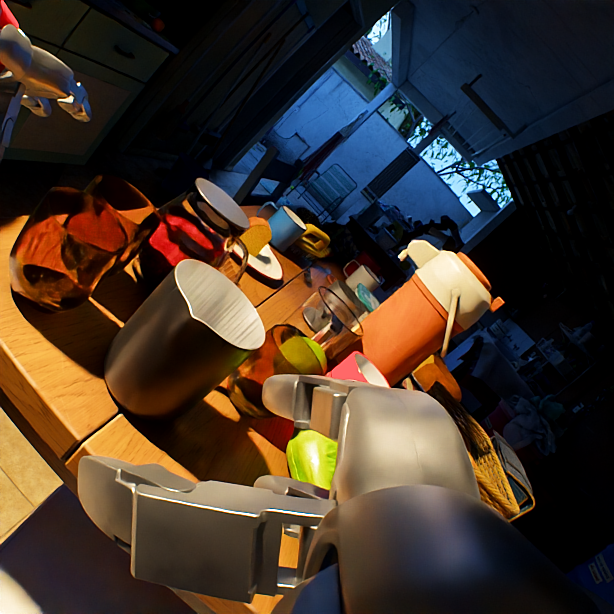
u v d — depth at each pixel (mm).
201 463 364
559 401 4313
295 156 8867
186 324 296
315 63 4268
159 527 108
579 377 4332
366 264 1385
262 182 5881
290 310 803
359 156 8605
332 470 415
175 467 338
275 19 2783
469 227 7937
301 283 978
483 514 73
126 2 1510
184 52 2613
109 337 386
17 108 374
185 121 3074
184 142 3473
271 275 815
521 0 2532
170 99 2778
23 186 1733
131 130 2791
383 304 733
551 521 3102
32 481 951
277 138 8867
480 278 661
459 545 57
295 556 362
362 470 107
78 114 491
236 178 4917
